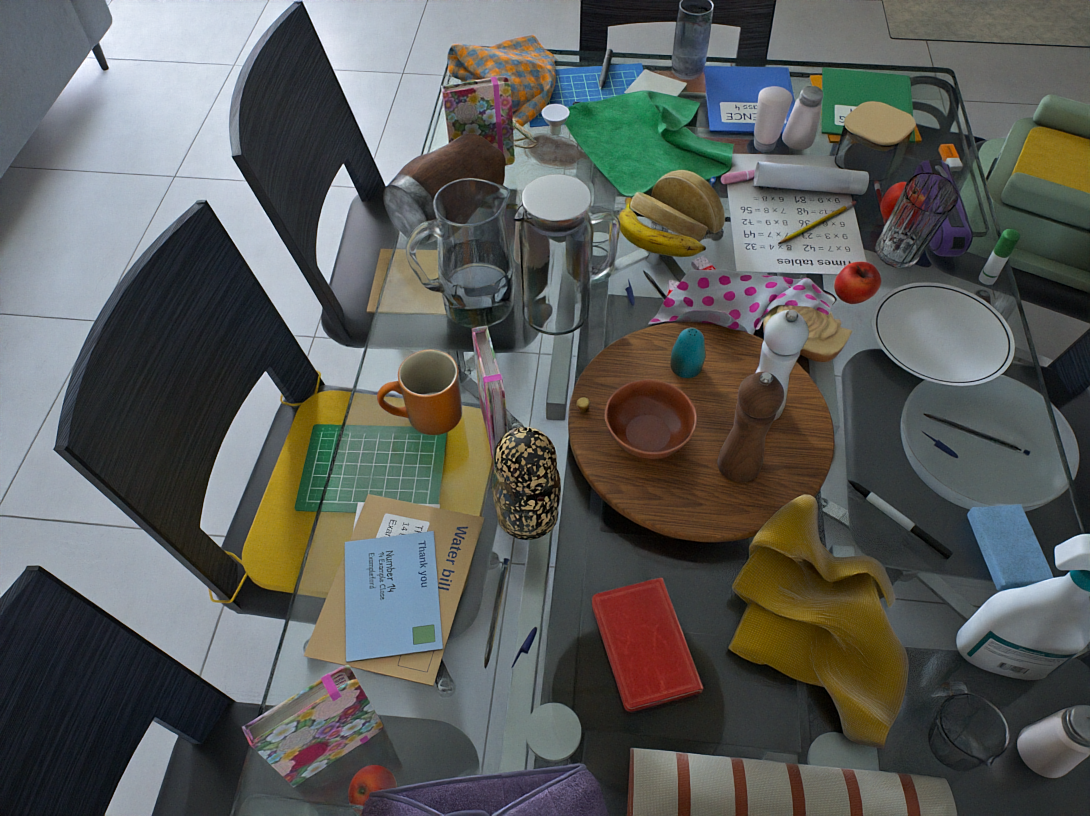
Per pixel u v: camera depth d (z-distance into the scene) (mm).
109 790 1119
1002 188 1792
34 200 2694
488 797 954
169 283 1307
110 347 1201
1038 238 1769
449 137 1510
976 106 2886
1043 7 3214
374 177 1968
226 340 1433
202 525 2020
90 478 1121
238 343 1459
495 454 1043
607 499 1139
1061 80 2961
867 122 1504
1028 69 3001
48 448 2154
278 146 1614
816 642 1039
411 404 1191
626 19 2141
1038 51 3062
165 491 1278
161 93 3008
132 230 2608
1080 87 2936
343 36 3194
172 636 1865
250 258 2529
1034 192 1707
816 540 1076
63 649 1030
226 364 1441
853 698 978
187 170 2765
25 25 2565
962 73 2994
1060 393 1621
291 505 1483
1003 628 956
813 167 1504
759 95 1524
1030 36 3106
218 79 3050
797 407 1215
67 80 2788
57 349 2340
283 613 1404
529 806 918
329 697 862
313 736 906
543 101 1656
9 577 1952
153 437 1273
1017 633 949
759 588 1066
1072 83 2950
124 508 1178
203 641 1857
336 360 2301
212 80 3048
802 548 1062
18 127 2570
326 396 1617
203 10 3314
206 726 1279
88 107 2969
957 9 3216
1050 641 940
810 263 1428
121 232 2603
